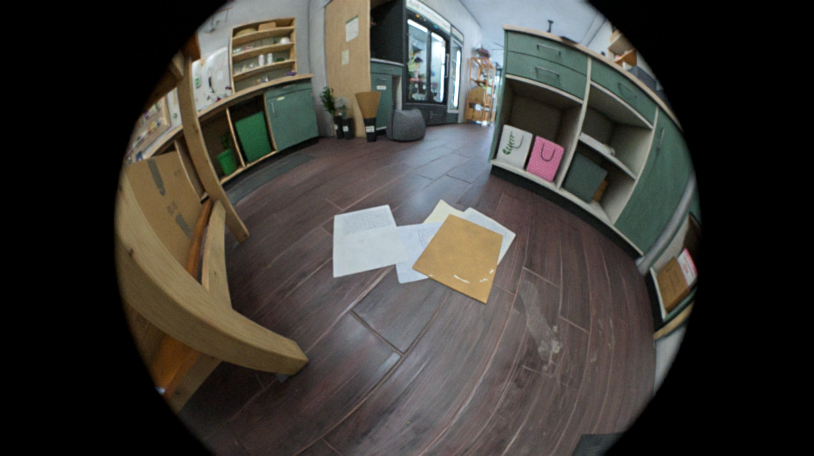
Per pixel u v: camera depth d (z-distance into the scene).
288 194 0.755
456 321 0.333
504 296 0.368
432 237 0.518
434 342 0.301
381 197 0.688
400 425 0.171
